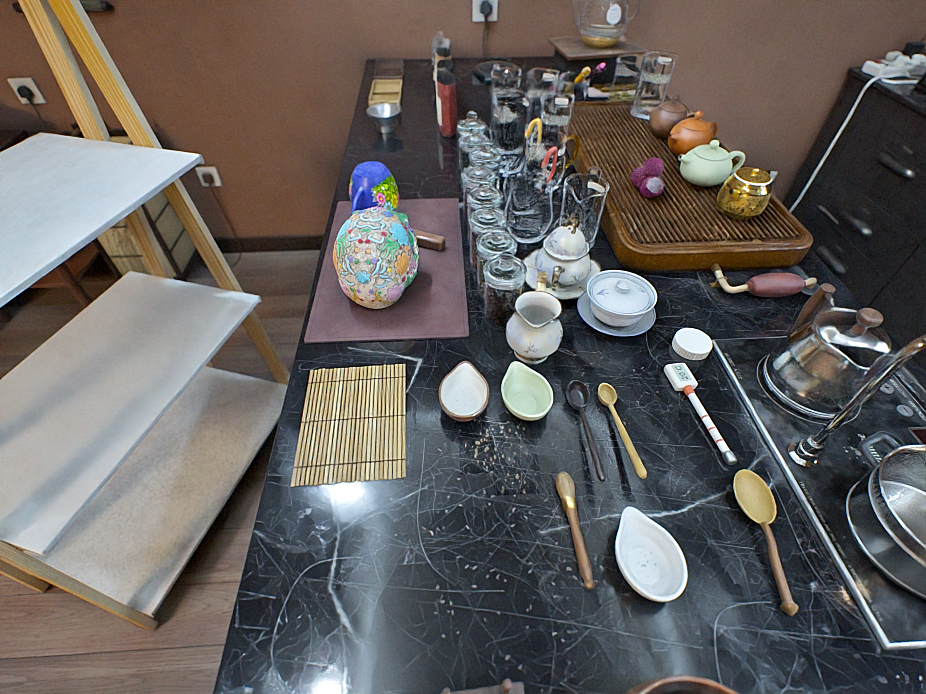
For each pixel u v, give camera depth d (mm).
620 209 973
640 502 605
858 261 1914
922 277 1663
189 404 1618
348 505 604
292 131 1965
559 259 832
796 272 920
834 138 2004
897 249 1749
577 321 829
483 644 500
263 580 543
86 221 874
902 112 1708
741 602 527
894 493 598
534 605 525
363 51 1769
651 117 1177
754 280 849
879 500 525
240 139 1977
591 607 524
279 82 1829
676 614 519
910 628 500
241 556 1377
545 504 604
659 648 497
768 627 510
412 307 849
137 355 1206
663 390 727
